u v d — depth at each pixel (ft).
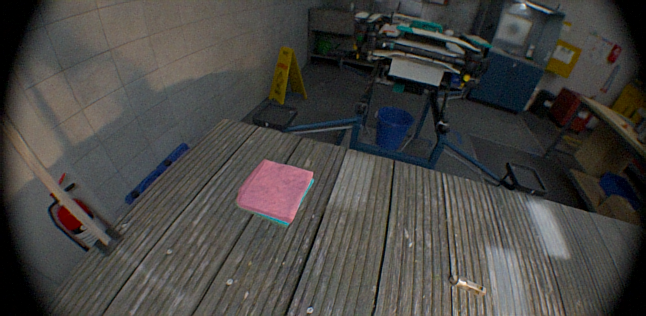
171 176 1.912
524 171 2.841
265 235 1.588
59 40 1.871
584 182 5.201
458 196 2.022
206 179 1.935
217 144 2.321
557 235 1.671
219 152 2.227
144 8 2.970
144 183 3.530
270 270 1.392
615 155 4.875
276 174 1.986
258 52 7.040
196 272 1.305
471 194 2.051
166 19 3.488
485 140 7.603
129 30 2.867
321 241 1.594
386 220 1.774
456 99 10.225
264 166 2.049
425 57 3.258
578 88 9.153
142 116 3.651
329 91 9.345
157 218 1.563
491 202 1.981
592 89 8.795
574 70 8.746
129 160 3.563
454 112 9.068
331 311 1.225
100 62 2.574
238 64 6.213
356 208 1.848
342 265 1.464
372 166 2.258
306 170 2.030
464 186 2.132
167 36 3.655
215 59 5.218
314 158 2.279
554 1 7.350
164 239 1.441
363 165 2.258
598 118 4.678
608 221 1.784
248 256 1.448
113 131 3.117
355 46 3.472
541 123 9.642
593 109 4.825
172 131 4.508
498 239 1.656
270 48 7.704
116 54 2.795
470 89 10.043
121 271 1.191
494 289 1.324
